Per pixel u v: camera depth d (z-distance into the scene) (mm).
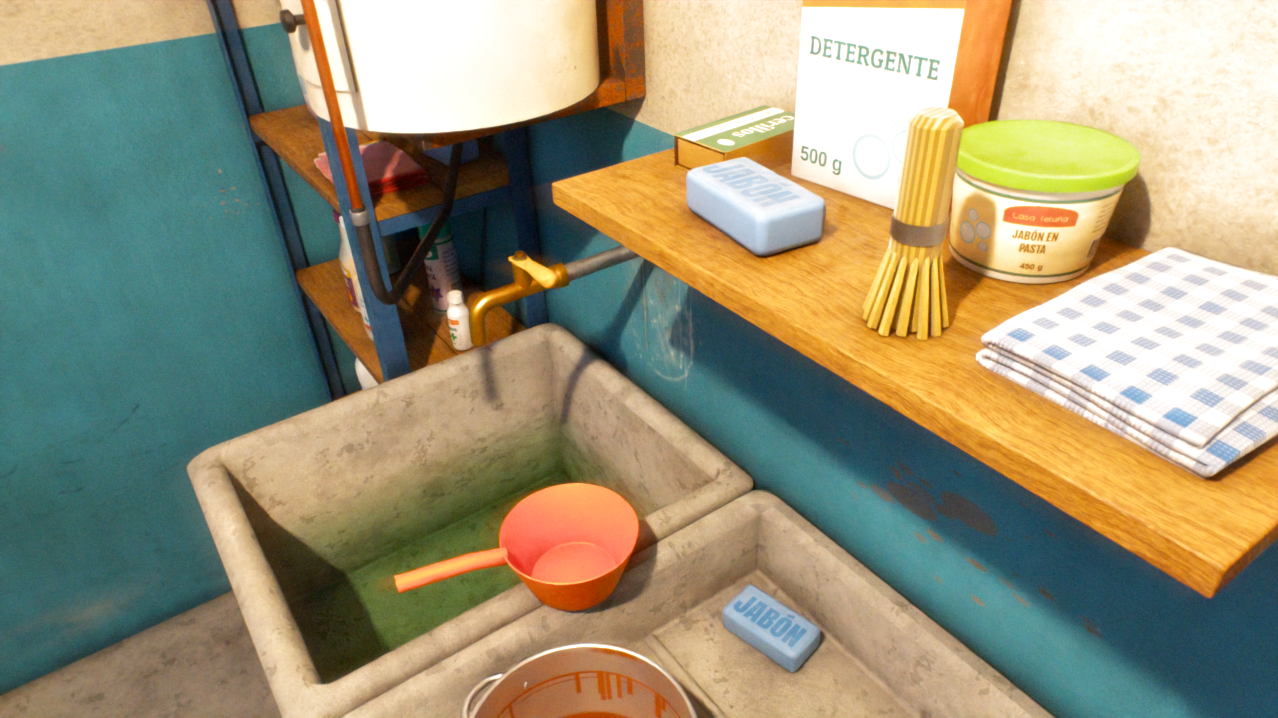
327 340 1961
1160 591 681
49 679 1955
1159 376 429
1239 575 622
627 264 1211
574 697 917
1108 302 493
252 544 1052
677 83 967
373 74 841
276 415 2008
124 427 1816
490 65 844
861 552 990
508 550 937
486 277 1709
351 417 1284
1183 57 533
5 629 1864
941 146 449
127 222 1645
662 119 1016
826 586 1003
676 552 1011
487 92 856
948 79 585
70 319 1663
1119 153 537
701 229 648
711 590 1083
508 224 1519
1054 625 785
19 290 1593
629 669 878
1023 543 781
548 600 919
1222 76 520
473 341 1009
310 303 1897
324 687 869
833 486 990
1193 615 664
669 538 1022
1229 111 523
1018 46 619
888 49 611
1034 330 470
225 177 1710
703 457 1150
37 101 1482
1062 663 793
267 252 1825
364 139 1507
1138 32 550
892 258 496
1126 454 414
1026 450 419
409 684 867
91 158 1565
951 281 564
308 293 1765
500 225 1552
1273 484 393
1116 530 389
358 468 1332
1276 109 503
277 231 1782
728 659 1011
